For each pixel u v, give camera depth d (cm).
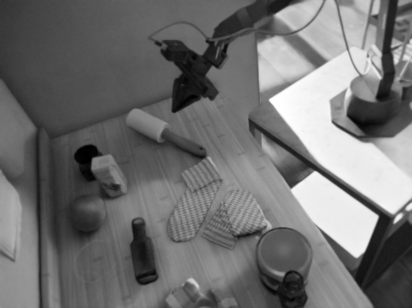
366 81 87.9
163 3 80.3
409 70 93.7
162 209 72.3
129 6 78.2
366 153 83.9
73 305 61.3
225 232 65.9
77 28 77.5
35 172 78.4
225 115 89.2
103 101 92.2
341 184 81.6
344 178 80.0
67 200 78.1
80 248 69.0
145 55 87.5
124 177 75.9
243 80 103.7
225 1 85.2
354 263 112.7
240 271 60.8
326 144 87.8
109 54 84.1
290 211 67.3
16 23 72.7
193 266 62.8
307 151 87.2
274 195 70.3
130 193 76.6
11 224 48.2
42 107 87.4
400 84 86.4
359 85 88.5
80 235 71.1
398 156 81.8
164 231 68.7
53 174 84.4
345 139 87.9
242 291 58.4
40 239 66.5
